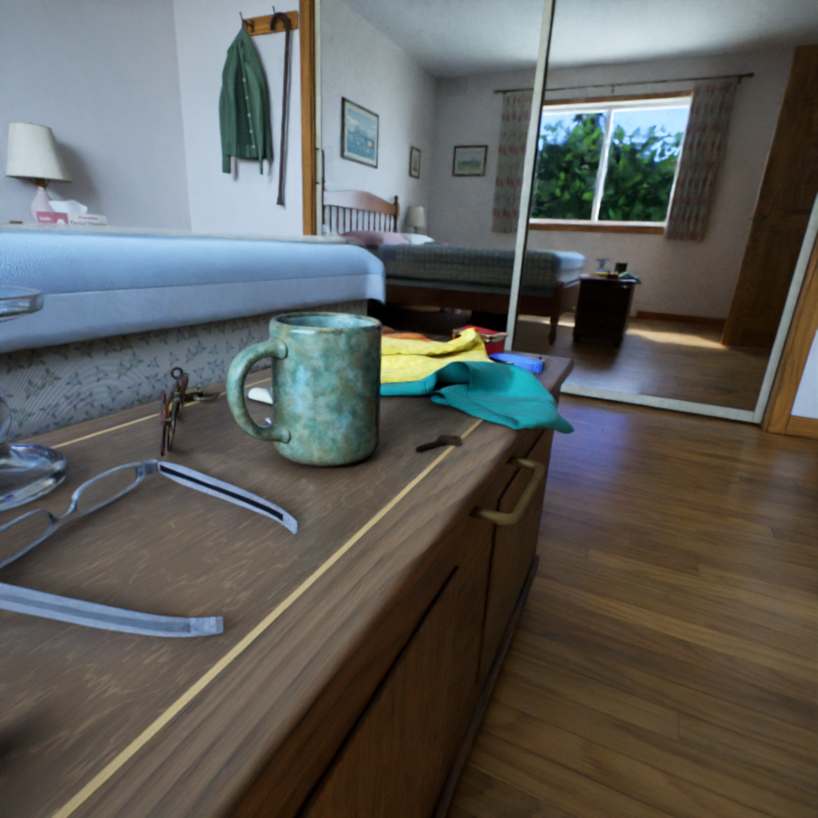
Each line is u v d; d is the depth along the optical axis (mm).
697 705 770
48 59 2209
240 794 165
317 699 203
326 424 375
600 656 855
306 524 317
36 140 2043
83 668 205
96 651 214
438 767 488
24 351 545
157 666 208
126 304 626
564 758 679
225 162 2660
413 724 377
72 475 364
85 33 2323
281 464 399
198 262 721
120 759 171
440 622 395
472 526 453
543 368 771
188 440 436
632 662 845
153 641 220
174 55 2741
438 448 446
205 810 157
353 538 304
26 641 217
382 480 381
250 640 224
